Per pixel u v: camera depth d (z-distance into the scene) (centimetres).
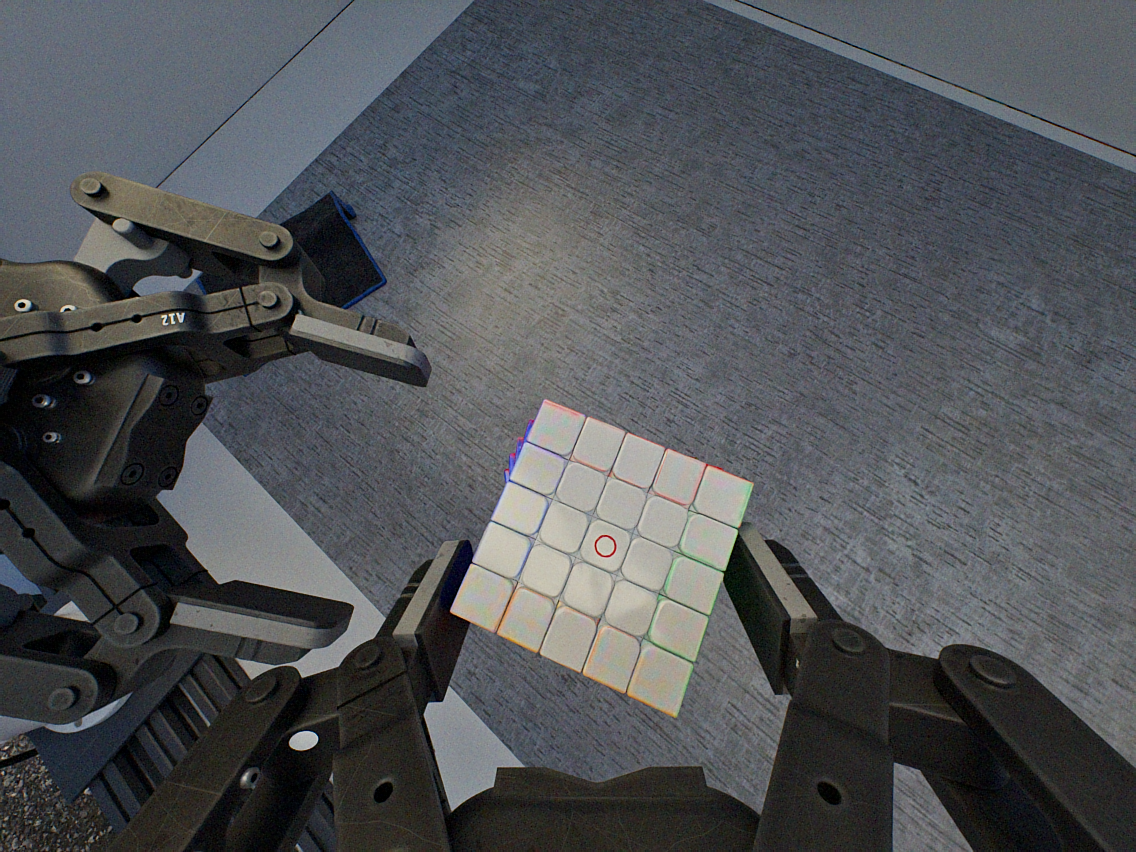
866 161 46.7
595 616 9.8
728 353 43.4
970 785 6.6
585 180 50.8
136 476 10.9
